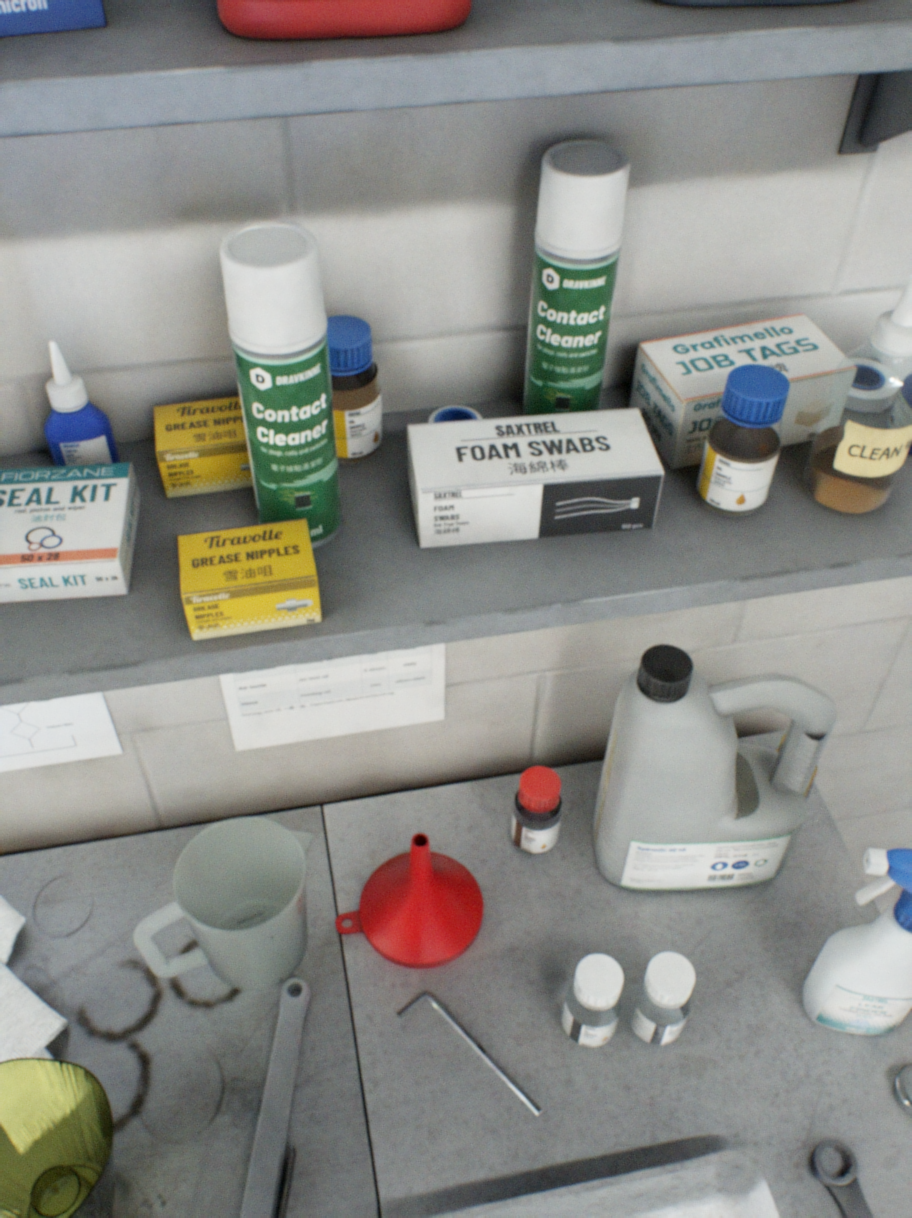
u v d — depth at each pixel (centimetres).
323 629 69.6
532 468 72.6
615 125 72.0
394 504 77.6
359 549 74.5
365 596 71.6
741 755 108.3
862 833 150.8
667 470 80.4
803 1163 93.6
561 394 78.3
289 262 60.0
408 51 45.3
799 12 48.6
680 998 94.0
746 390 70.5
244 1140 94.5
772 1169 93.2
